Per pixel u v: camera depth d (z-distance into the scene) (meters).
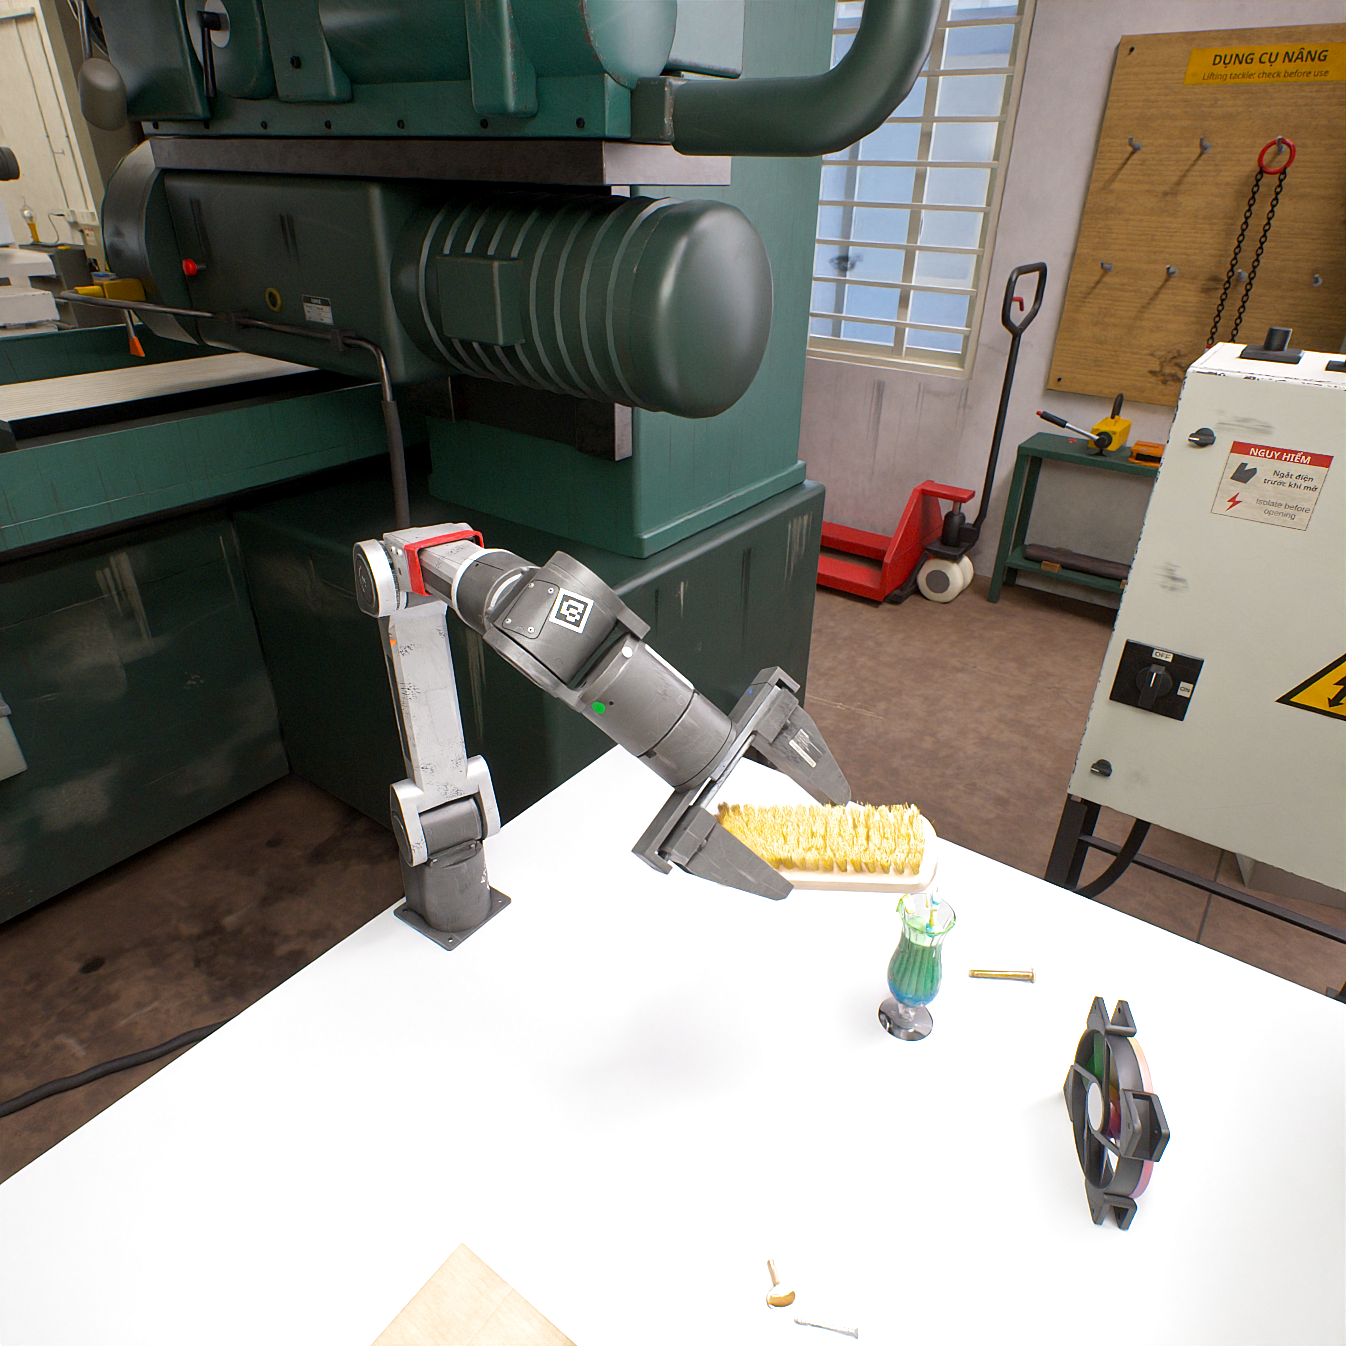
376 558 0.697
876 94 0.904
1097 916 0.972
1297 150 2.627
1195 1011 0.864
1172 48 2.704
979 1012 0.857
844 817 0.580
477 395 1.784
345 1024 0.830
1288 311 2.783
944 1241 0.672
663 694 0.533
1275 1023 0.853
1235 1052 0.824
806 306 1.954
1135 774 1.594
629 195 1.421
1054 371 3.240
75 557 1.718
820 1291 0.641
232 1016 1.734
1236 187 2.741
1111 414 3.067
